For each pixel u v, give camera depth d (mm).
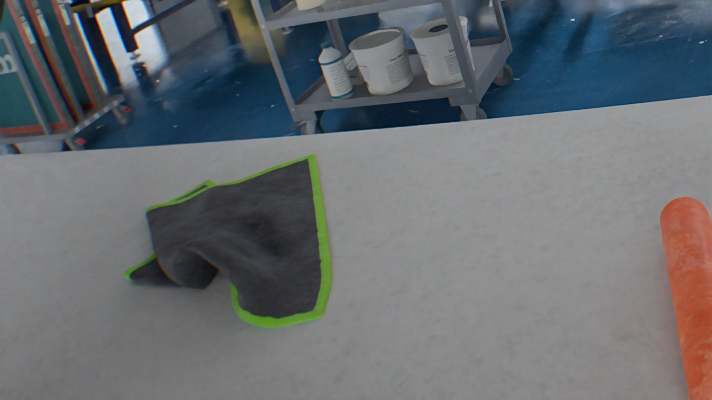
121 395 377
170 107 3376
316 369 394
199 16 5505
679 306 364
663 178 545
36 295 498
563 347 388
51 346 429
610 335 391
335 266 501
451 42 2455
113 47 5145
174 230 555
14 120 2936
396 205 576
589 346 385
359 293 466
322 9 2441
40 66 2740
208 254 460
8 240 605
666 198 518
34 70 2759
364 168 648
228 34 4648
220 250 469
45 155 831
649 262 451
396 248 515
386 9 2312
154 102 3512
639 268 447
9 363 409
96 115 3033
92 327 450
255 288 451
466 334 411
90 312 469
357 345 412
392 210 568
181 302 475
